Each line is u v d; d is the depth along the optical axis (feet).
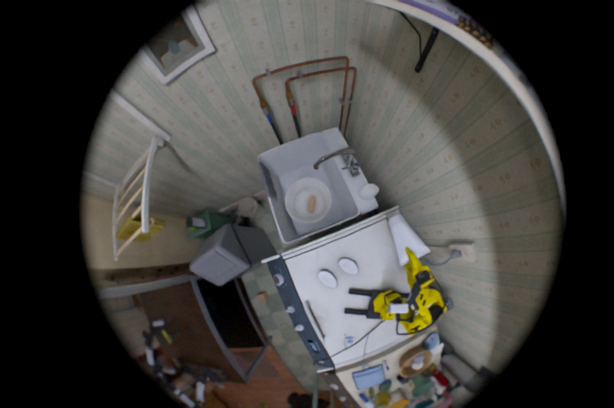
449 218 1.449
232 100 1.547
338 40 1.173
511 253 0.617
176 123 1.296
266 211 5.256
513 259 0.587
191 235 3.593
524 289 0.379
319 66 1.550
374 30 0.942
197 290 2.473
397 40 0.834
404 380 1.241
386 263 1.875
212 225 3.811
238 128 2.088
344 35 1.102
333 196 3.471
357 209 2.407
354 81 1.848
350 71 1.757
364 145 2.951
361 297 1.787
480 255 1.034
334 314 1.743
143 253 1.822
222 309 3.813
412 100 1.259
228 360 1.980
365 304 1.764
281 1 0.474
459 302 1.413
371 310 1.667
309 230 3.319
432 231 1.850
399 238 1.084
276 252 4.893
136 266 1.484
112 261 0.836
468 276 1.240
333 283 1.745
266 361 3.956
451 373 0.904
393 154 2.138
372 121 2.256
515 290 0.496
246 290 4.667
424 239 2.103
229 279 2.776
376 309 1.618
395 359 1.523
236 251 2.745
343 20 0.864
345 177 2.485
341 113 2.554
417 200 1.993
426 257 2.164
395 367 1.476
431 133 1.260
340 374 1.496
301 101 2.113
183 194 2.816
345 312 1.690
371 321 1.706
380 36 0.959
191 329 2.108
